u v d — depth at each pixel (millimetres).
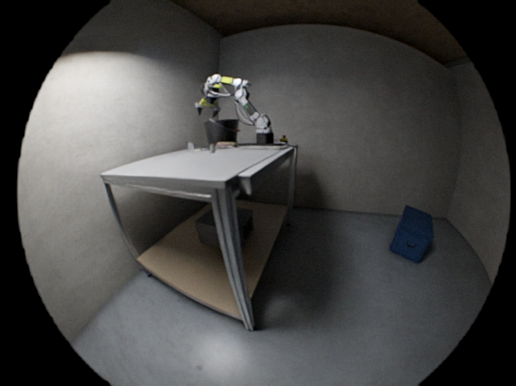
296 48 1329
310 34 1176
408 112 1182
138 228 994
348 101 1441
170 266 818
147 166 542
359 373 251
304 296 859
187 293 653
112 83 509
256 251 1006
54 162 235
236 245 392
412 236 901
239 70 1642
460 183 978
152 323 549
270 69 1544
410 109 1151
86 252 483
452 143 955
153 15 395
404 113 1214
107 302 518
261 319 714
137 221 987
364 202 1829
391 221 1578
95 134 533
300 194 2074
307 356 456
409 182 1499
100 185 644
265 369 401
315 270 1070
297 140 1820
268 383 313
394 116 1291
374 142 1518
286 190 2114
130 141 847
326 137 1698
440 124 981
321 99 1537
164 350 400
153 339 441
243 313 536
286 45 1340
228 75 1705
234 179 321
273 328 653
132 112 790
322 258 1186
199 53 1245
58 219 282
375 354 328
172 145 1301
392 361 214
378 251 1146
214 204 328
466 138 675
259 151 736
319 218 1808
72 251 361
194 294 652
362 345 426
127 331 400
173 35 781
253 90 1717
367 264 1032
